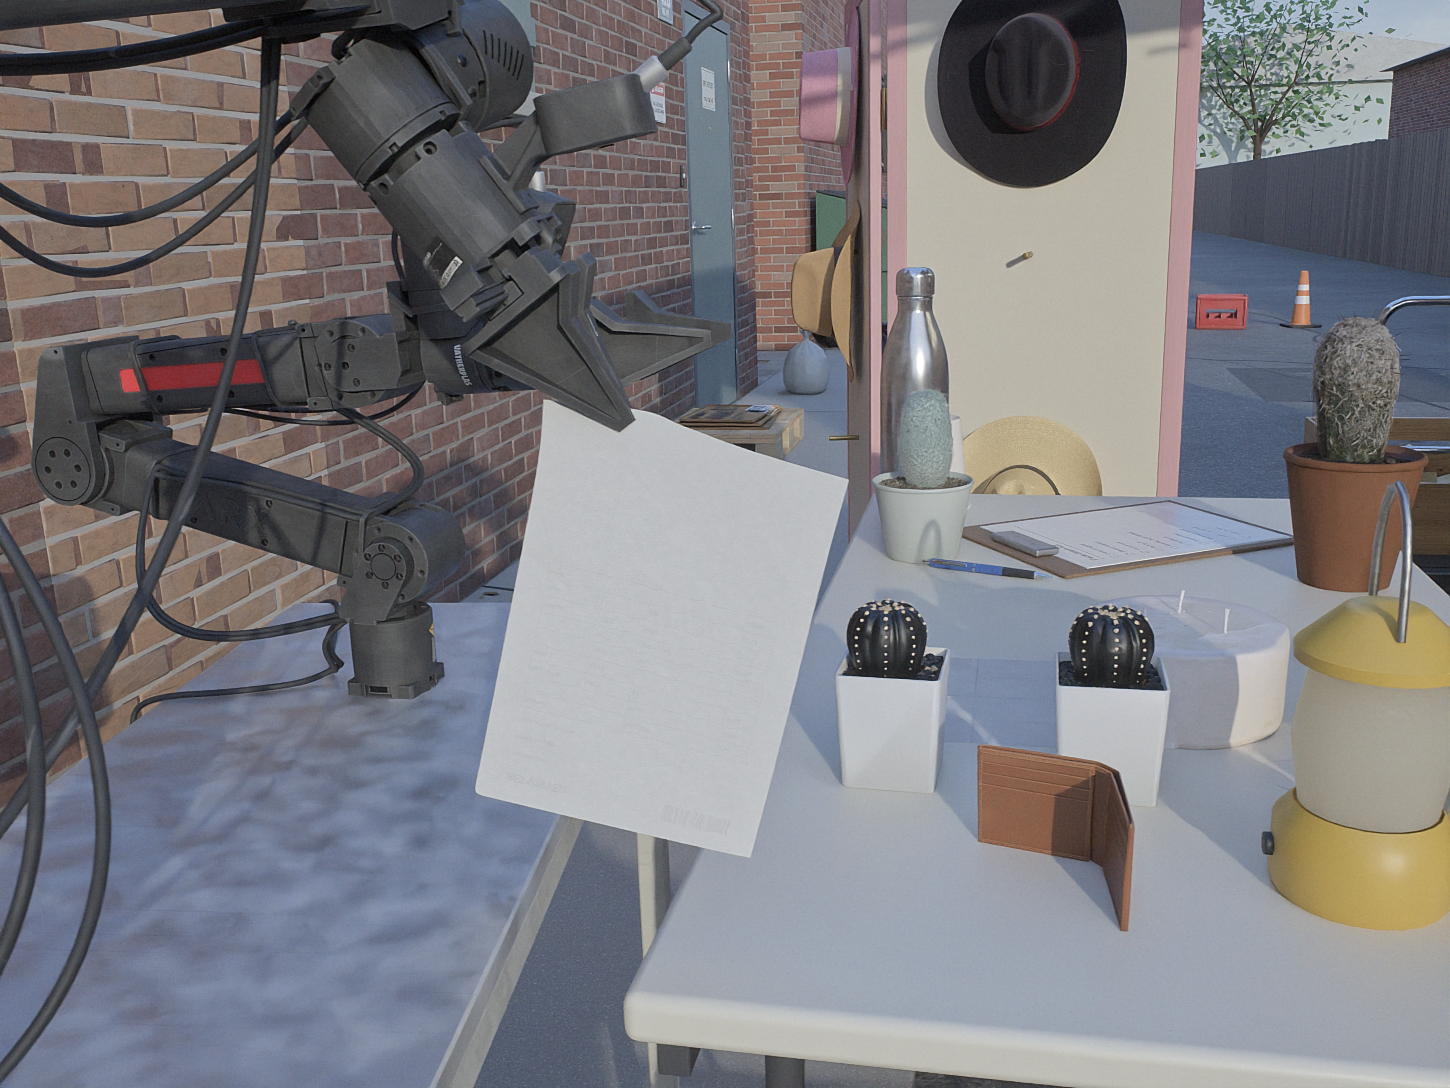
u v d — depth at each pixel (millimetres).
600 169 5174
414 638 965
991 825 798
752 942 702
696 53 6675
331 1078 541
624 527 647
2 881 713
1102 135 2476
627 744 676
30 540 2207
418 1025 575
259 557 2883
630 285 5616
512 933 662
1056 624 1208
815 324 3019
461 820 770
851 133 2902
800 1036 640
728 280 7547
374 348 891
